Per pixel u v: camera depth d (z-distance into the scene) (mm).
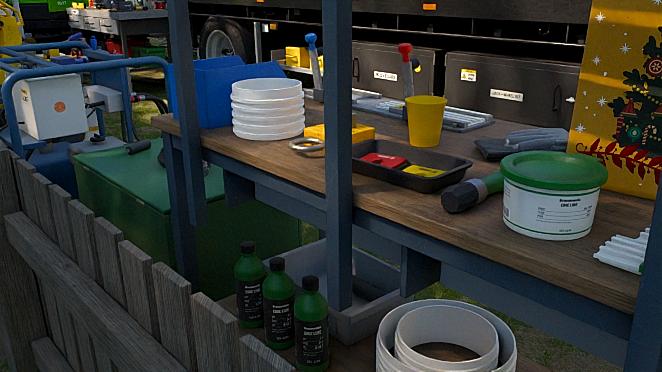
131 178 1817
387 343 1369
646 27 804
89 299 1010
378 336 1266
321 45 4999
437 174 917
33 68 2141
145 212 1666
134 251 896
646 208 805
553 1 2789
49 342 1487
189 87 1160
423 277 959
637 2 807
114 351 933
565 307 671
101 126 3021
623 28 824
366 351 1377
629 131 838
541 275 668
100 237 1001
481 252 725
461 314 1367
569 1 2732
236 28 5013
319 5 4026
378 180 927
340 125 831
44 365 1424
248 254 1422
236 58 1422
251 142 1145
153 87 6003
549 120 3032
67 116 2123
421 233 816
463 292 920
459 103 3433
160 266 840
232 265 1770
